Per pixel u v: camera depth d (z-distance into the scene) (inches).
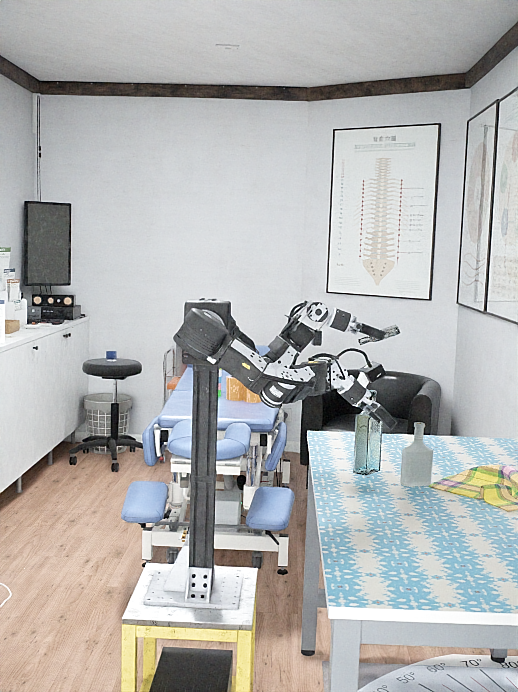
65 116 217.80
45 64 194.94
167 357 224.50
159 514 121.49
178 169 218.32
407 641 57.46
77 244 221.77
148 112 216.84
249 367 76.44
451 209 194.03
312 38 162.55
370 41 163.16
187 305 81.81
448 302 196.33
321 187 214.64
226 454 118.03
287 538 139.78
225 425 130.40
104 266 222.20
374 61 180.71
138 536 156.28
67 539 153.25
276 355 92.59
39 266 211.80
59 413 197.83
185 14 148.23
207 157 217.64
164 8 144.74
